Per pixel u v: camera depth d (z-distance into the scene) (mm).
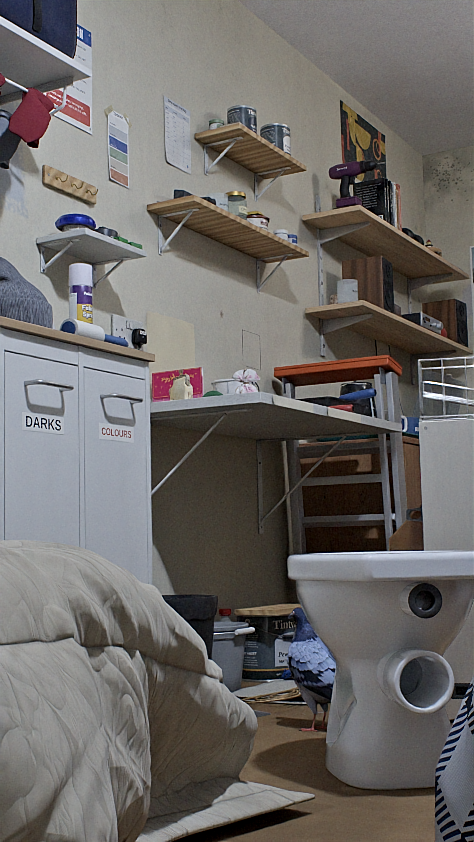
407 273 5080
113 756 1230
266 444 3843
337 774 1948
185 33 3568
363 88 4686
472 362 5299
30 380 2161
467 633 2529
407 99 4814
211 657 2934
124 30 3259
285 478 3950
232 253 3732
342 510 3943
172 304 3377
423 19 4079
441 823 609
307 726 2519
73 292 2581
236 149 3668
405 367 5089
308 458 4027
